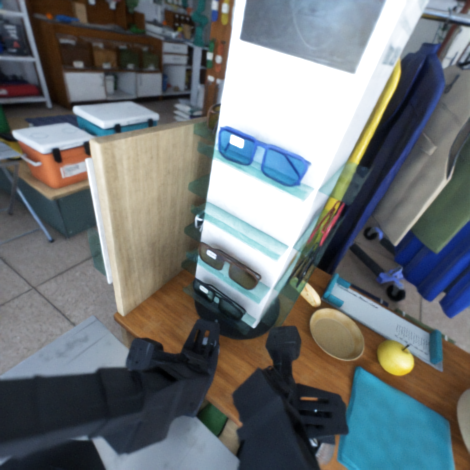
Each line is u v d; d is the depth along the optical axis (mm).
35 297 1365
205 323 450
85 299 1414
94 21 3605
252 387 280
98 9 3579
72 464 407
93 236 1776
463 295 854
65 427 179
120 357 544
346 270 2066
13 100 2921
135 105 1867
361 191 954
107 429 214
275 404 251
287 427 231
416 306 1920
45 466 349
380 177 869
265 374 291
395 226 922
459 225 801
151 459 435
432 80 719
